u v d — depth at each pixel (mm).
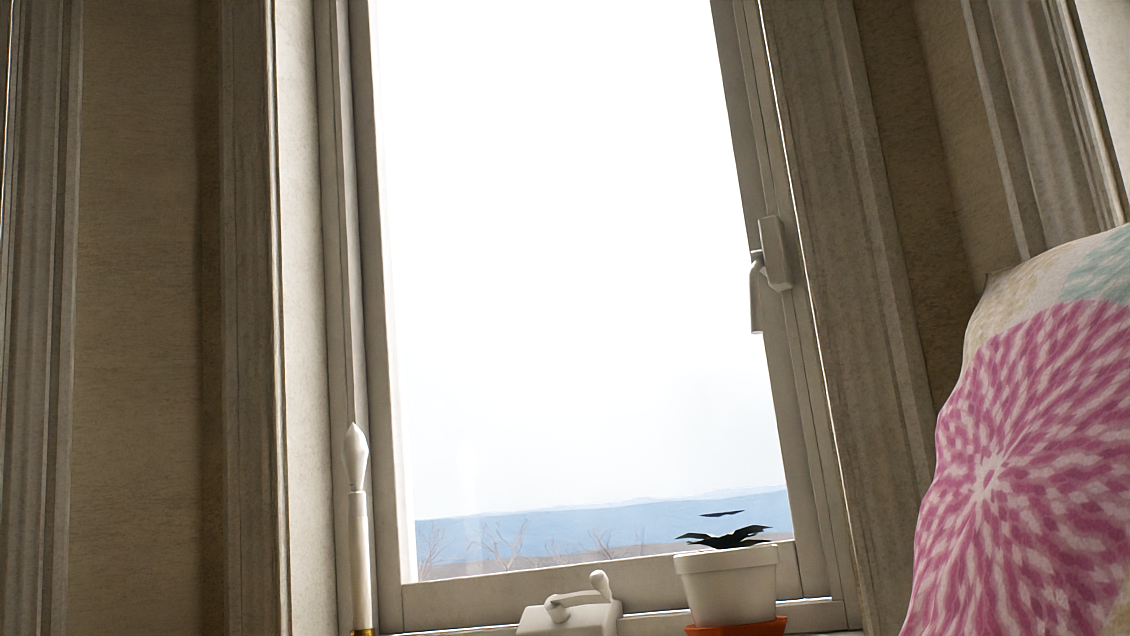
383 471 1239
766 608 872
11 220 1244
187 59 1383
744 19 1082
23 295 1221
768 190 1031
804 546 975
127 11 1376
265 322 1223
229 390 1219
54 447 1180
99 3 1367
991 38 795
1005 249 803
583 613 1023
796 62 944
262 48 1319
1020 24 767
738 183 1081
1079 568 436
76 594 1158
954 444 604
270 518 1160
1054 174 737
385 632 1193
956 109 856
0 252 1228
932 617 548
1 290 1216
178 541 1207
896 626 810
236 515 1178
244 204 1273
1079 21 726
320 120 1363
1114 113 709
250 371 1214
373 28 1404
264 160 1276
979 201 831
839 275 887
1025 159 765
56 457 1175
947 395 835
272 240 1242
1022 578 469
